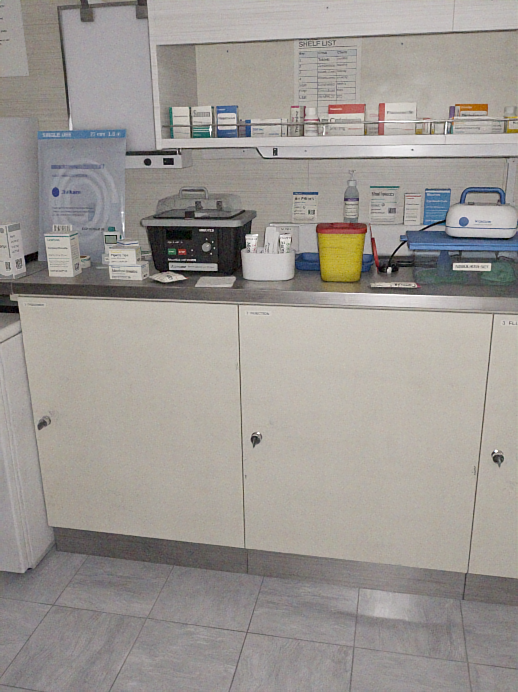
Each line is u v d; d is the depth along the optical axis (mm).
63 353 1943
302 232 2151
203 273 1954
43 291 1876
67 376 1965
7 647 1806
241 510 1986
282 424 1867
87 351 1924
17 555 2016
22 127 2123
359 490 1882
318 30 1666
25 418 2005
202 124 1811
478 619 1878
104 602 1975
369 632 1838
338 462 1868
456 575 1935
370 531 1916
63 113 2259
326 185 2152
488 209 1716
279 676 1695
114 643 1815
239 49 2072
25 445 2012
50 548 2214
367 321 1722
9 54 2231
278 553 2040
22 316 1933
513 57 1922
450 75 1971
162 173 2253
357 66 2015
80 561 2167
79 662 1751
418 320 1694
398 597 1973
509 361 1678
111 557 2182
